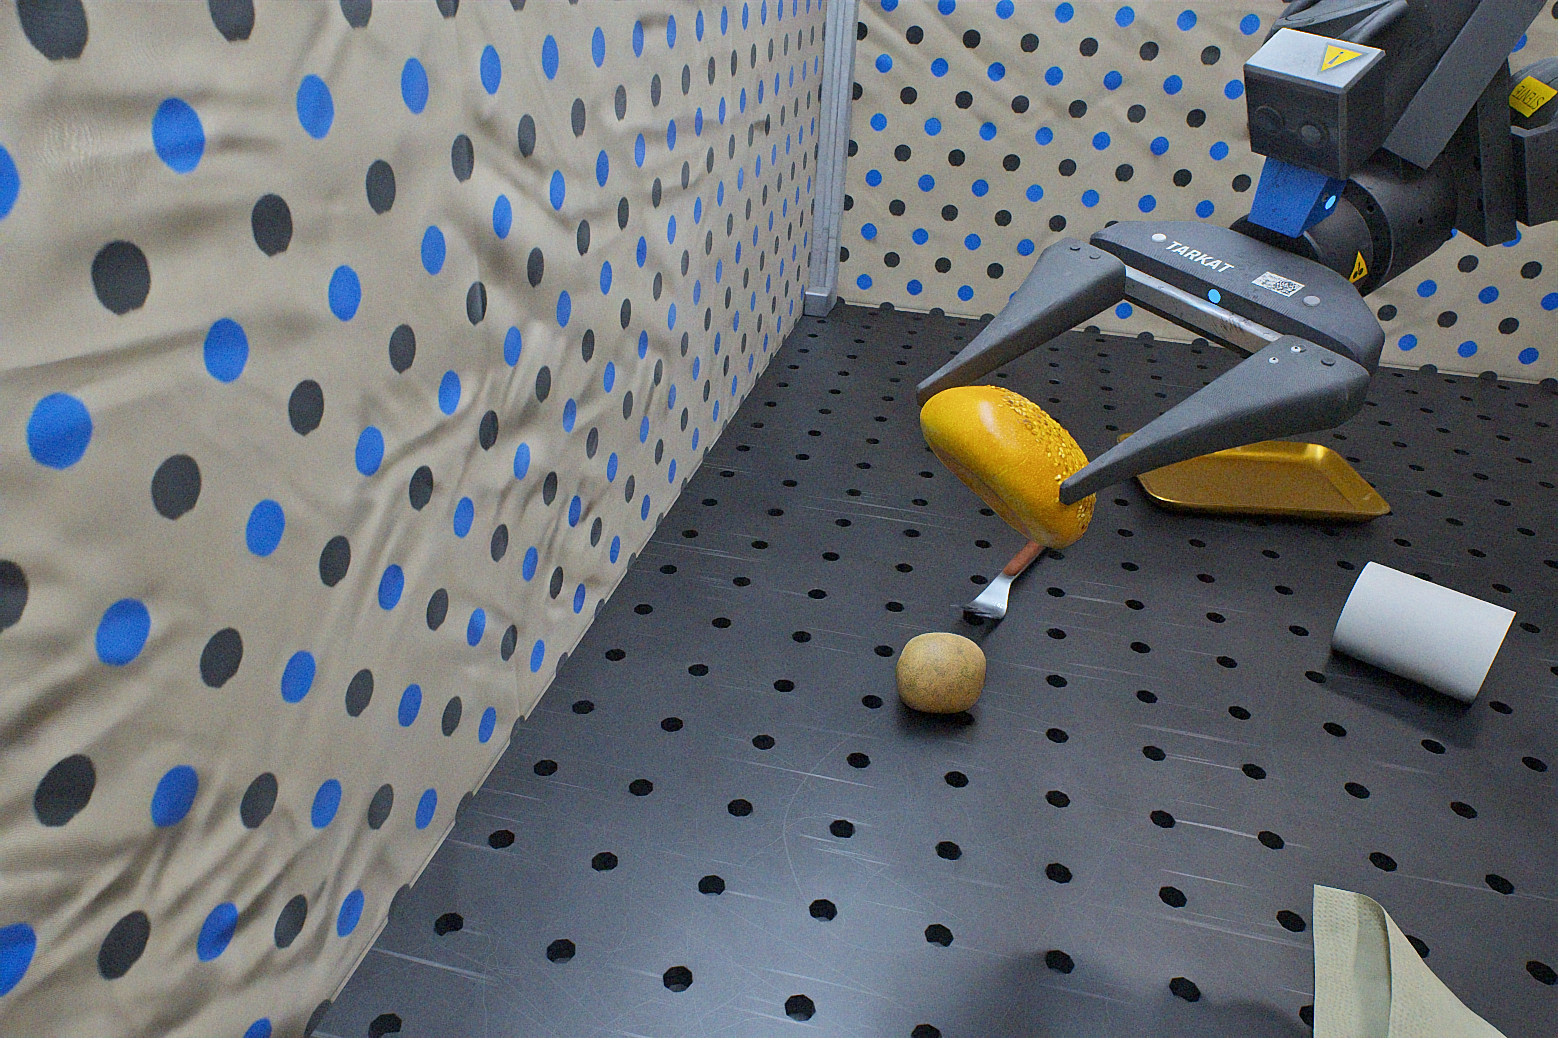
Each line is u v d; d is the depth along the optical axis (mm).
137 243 267
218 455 307
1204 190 1104
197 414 296
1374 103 372
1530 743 593
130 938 301
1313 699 619
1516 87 439
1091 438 938
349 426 369
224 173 292
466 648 486
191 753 315
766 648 638
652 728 569
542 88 476
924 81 1116
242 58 292
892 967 443
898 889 480
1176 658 649
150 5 260
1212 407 364
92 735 276
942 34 1091
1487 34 394
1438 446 959
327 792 390
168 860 312
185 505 297
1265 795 546
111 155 255
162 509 289
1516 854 517
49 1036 278
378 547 399
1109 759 564
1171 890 490
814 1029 416
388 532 404
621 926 455
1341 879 498
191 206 282
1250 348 402
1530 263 1067
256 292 312
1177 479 865
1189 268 419
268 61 303
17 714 253
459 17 399
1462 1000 442
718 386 874
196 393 295
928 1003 429
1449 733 597
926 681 565
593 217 557
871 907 470
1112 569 739
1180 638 668
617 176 581
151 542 286
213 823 329
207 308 294
